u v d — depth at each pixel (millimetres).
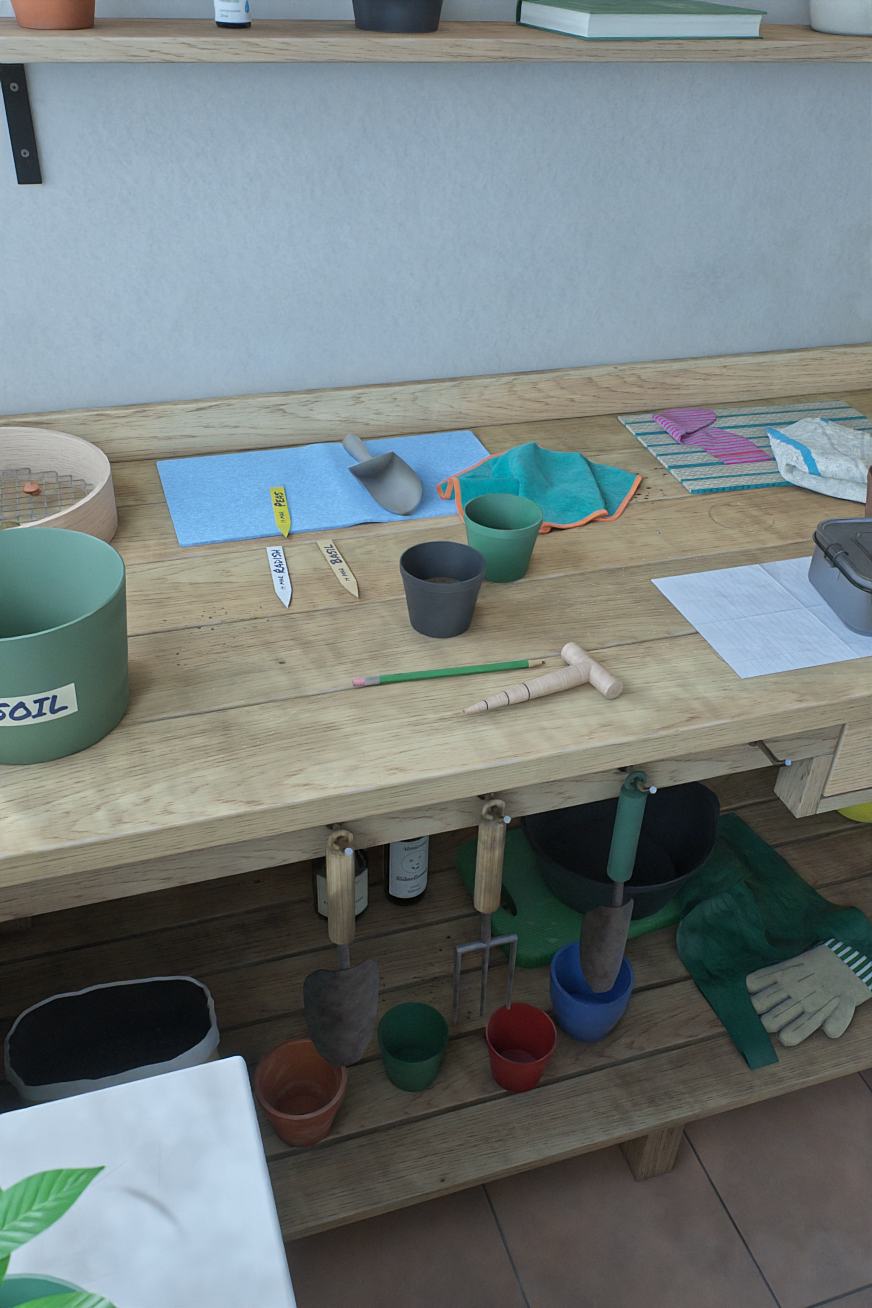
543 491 1253
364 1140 1342
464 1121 1367
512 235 1324
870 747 1090
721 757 1029
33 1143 506
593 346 1442
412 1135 1349
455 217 1291
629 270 1397
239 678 960
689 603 1088
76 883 869
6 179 1125
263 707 927
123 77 1107
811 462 1292
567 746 899
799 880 1716
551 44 1051
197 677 959
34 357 1230
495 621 1050
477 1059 1441
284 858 925
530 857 1708
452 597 988
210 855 896
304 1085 1375
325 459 1314
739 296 1468
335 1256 1397
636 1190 1483
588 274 1383
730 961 1583
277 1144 1333
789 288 1485
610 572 1135
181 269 1227
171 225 1198
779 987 1522
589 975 1111
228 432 1327
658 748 928
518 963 1558
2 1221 302
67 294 1204
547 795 983
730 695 965
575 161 1298
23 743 841
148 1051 1304
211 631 1019
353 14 1140
